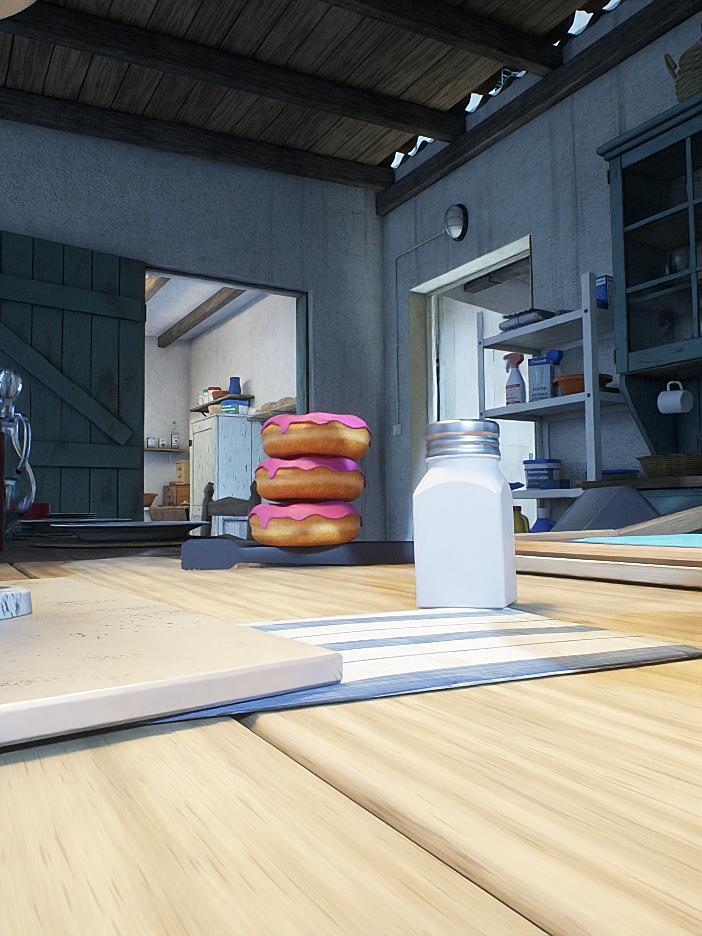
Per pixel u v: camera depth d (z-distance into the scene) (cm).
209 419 528.5
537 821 11.8
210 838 11.4
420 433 408.9
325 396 407.6
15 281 313.0
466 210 366.0
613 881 9.9
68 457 324.0
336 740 16.1
